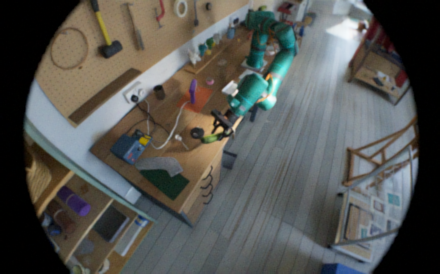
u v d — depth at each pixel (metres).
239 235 1.556
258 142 2.144
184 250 1.467
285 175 1.910
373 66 3.097
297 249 1.495
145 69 1.106
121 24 0.811
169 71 1.365
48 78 0.610
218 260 1.434
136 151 0.932
